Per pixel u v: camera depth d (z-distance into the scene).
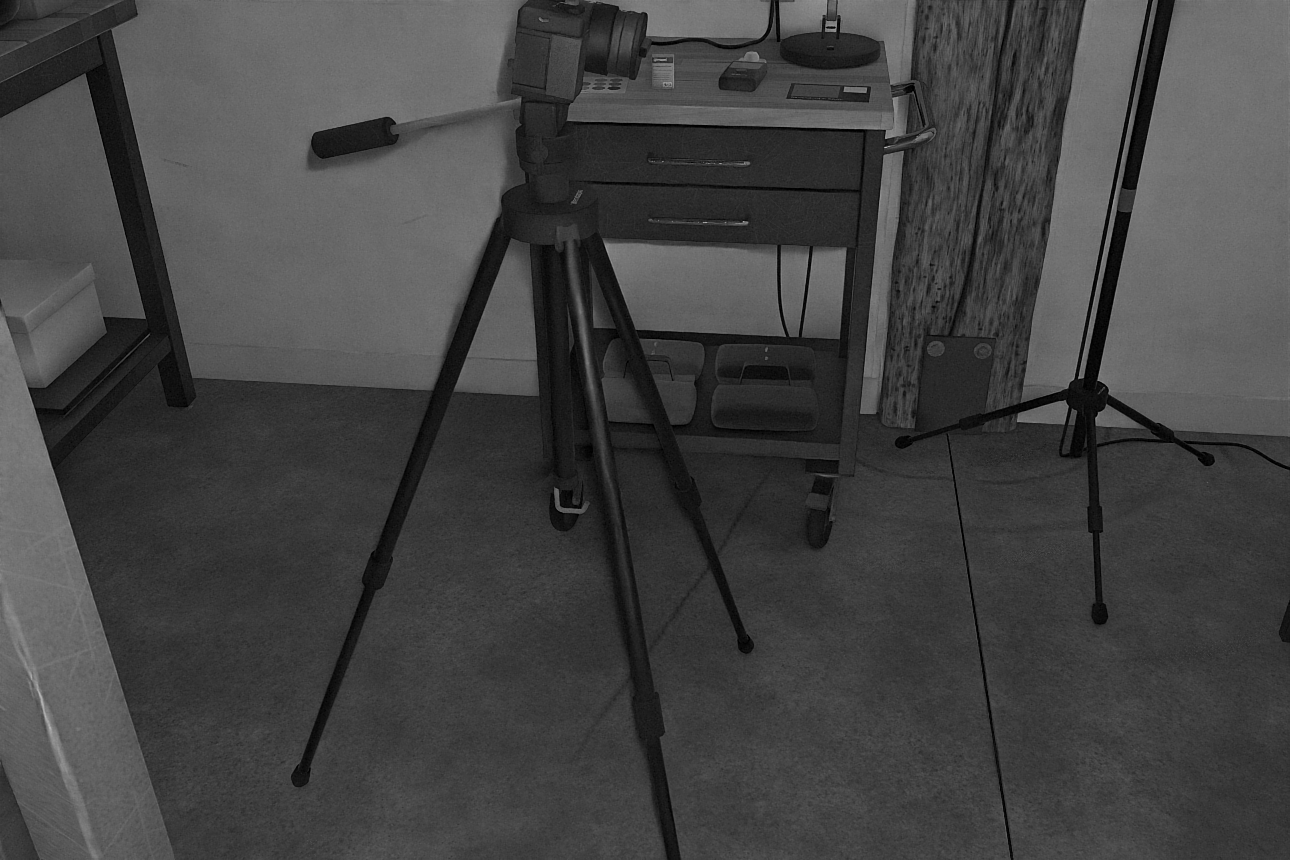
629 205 2.045
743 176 1.993
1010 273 2.497
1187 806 1.801
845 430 2.213
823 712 1.973
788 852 1.739
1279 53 2.279
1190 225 2.466
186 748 1.922
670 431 1.647
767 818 1.791
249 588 2.261
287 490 2.535
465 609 2.203
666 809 1.396
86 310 2.599
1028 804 1.807
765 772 1.866
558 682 2.040
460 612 2.196
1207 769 1.861
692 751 1.905
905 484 2.527
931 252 2.495
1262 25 2.257
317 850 1.751
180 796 1.839
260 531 2.413
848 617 2.172
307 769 1.831
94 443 2.702
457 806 1.817
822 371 2.526
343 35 2.484
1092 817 1.785
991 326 2.562
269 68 2.540
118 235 2.789
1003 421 2.675
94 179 2.723
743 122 1.936
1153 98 2.022
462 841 1.762
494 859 1.734
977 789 1.833
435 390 1.454
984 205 2.432
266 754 1.910
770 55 2.188
